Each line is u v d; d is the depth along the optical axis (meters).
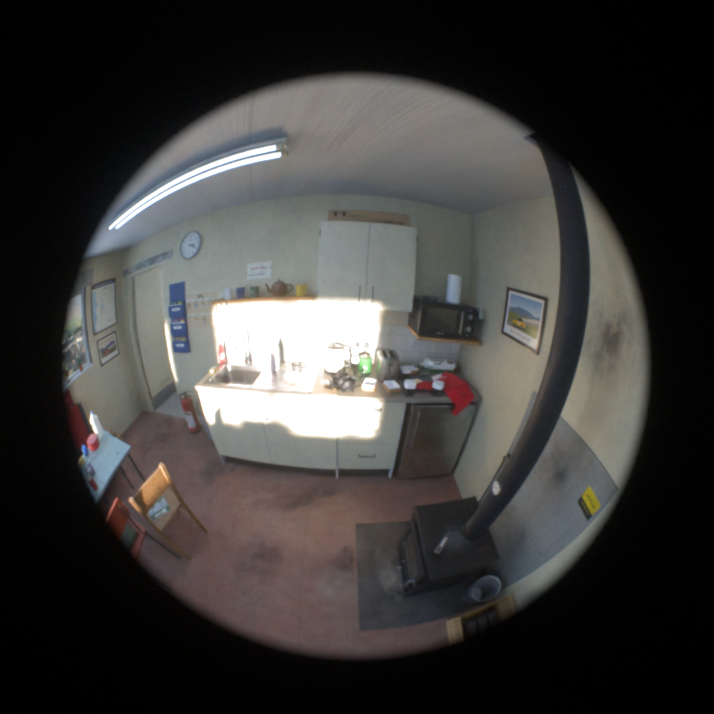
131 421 2.112
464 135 0.475
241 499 1.664
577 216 0.300
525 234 1.034
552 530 0.606
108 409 1.595
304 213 1.708
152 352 2.481
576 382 0.748
